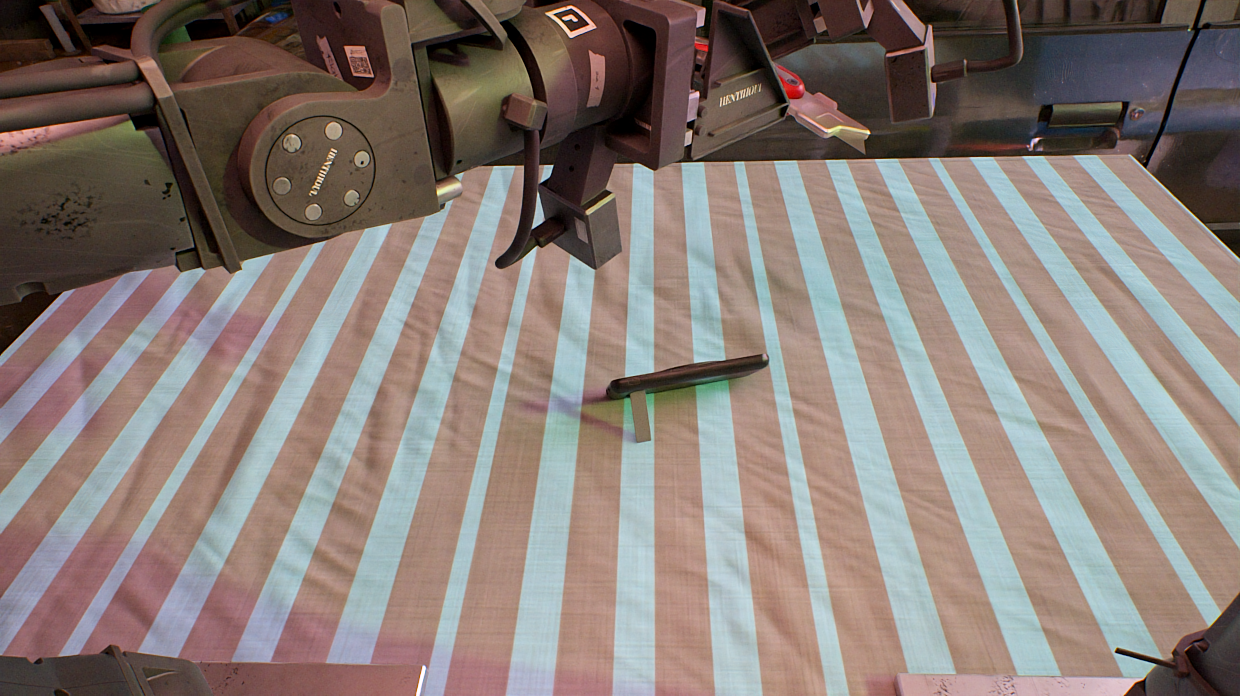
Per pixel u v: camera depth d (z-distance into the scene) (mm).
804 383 679
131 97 180
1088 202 893
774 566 538
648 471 609
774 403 661
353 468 623
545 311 774
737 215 902
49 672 296
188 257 220
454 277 827
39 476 630
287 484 613
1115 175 939
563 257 848
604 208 366
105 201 194
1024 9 1654
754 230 875
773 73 352
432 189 260
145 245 206
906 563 536
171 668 351
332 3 234
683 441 632
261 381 710
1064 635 491
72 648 511
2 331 2177
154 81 184
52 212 187
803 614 509
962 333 723
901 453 613
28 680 284
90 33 4155
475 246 873
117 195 195
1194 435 615
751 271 814
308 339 755
